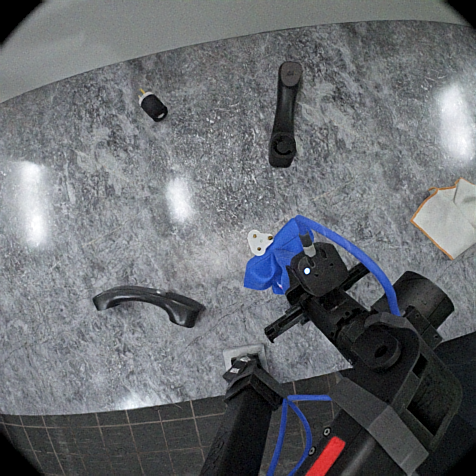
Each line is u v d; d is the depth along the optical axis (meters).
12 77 0.493
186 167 0.549
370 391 0.186
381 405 0.165
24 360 0.535
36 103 0.556
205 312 0.539
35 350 0.536
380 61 0.558
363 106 0.554
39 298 0.540
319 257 0.278
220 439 0.305
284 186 0.548
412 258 0.542
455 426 0.412
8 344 0.536
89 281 0.541
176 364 0.535
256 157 0.550
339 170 0.549
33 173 0.550
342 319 0.292
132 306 0.540
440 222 0.538
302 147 0.551
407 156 0.550
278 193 0.547
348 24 0.561
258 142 0.551
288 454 1.230
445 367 0.188
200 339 0.537
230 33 0.547
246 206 0.546
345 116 0.553
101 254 0.543
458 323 0.537
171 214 0.546
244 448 0.289
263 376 0.395
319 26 0.561
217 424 1.236
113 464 1.227
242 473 0.262
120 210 0.546
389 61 0.558
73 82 0.557
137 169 0.549
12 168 0.550
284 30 0.560
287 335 0.537
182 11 0.463
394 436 0.157
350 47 0.559
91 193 0.548
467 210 0.534
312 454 0.182
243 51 0.558
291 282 0.382
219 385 0.534
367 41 0.559
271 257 0.512
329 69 0.557
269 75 0.556
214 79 0.556
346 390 0.204
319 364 0.535
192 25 0.503
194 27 0.510
